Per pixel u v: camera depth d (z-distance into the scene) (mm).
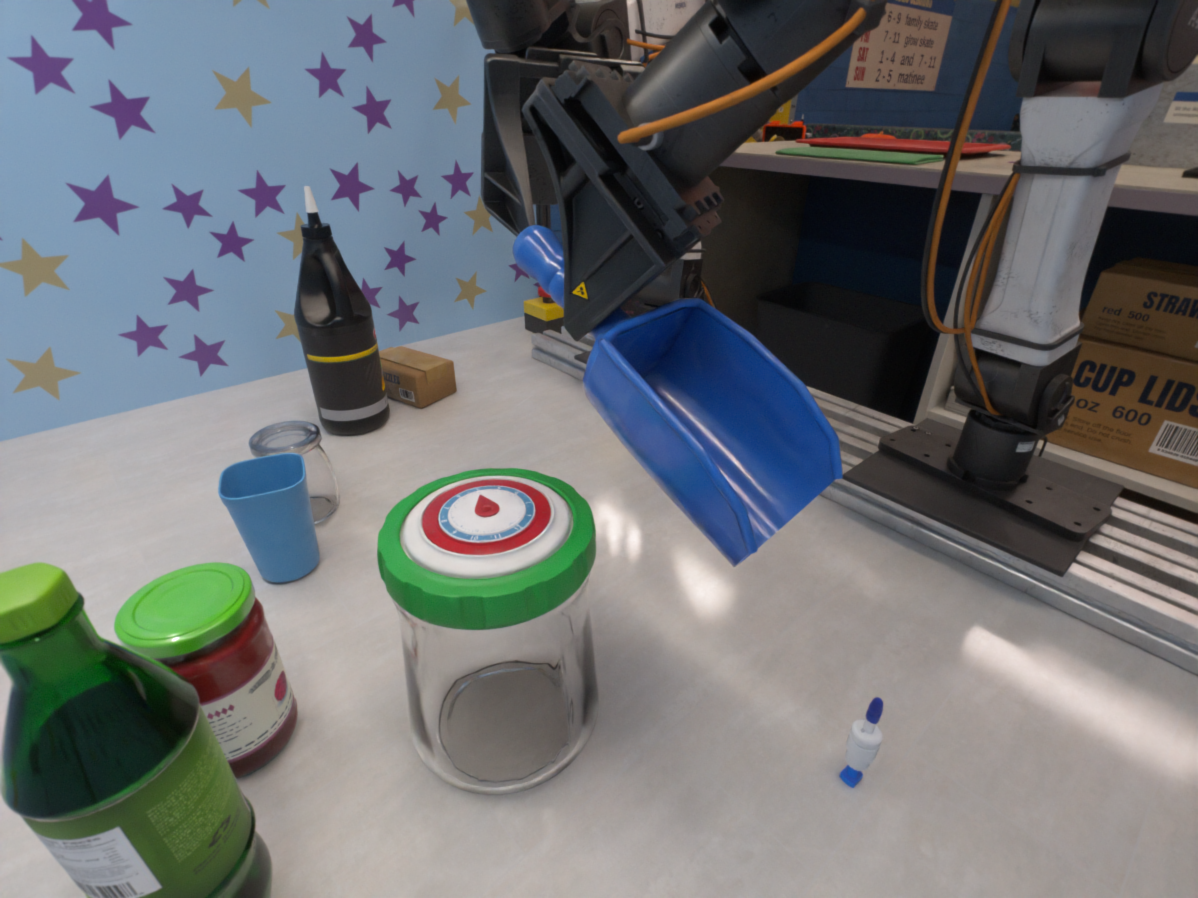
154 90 718
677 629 496
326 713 424
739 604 521
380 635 486
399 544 318
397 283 1004
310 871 338
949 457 614
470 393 885
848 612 515
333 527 606
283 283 889
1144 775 393
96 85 684
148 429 777
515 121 402
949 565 569
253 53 766
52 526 602
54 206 699
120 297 770
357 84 856
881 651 479
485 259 1096
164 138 740
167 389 843
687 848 351
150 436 762
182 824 248
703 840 355
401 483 677
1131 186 898
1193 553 539
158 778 233
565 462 721
